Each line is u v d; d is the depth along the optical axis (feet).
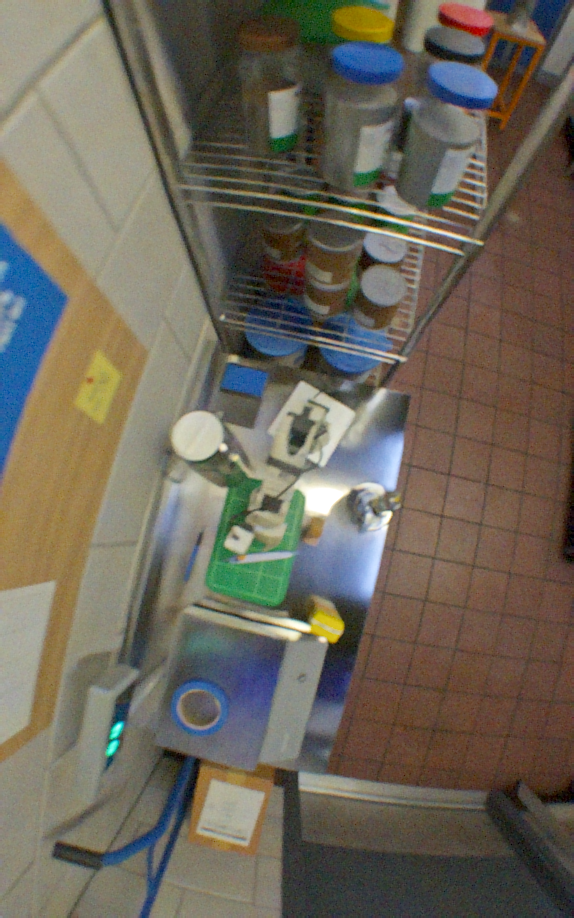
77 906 1.958
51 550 1.376
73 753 1.862
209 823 2.692
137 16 0.818
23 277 0.918
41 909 1.468
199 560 2.697
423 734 4.918
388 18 1.061
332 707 2.494
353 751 4.886
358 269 2.720
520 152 1.027
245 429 2.874
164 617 2.619
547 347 6.057
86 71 0.855
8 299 0.890
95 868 1.463
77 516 1.531
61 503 1.393
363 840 3.739
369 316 2.561
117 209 1.297
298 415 2.023
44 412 1.179
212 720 2.146
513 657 5.122
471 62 1.051
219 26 1.426
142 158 1.323
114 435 1.715
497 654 5.127
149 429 2.211
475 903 2.745
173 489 2.643
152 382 2.090
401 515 5.539
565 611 5.223
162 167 1.492
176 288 2.068
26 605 1.252
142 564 2.500
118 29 0.846
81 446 1.457
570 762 4.730
